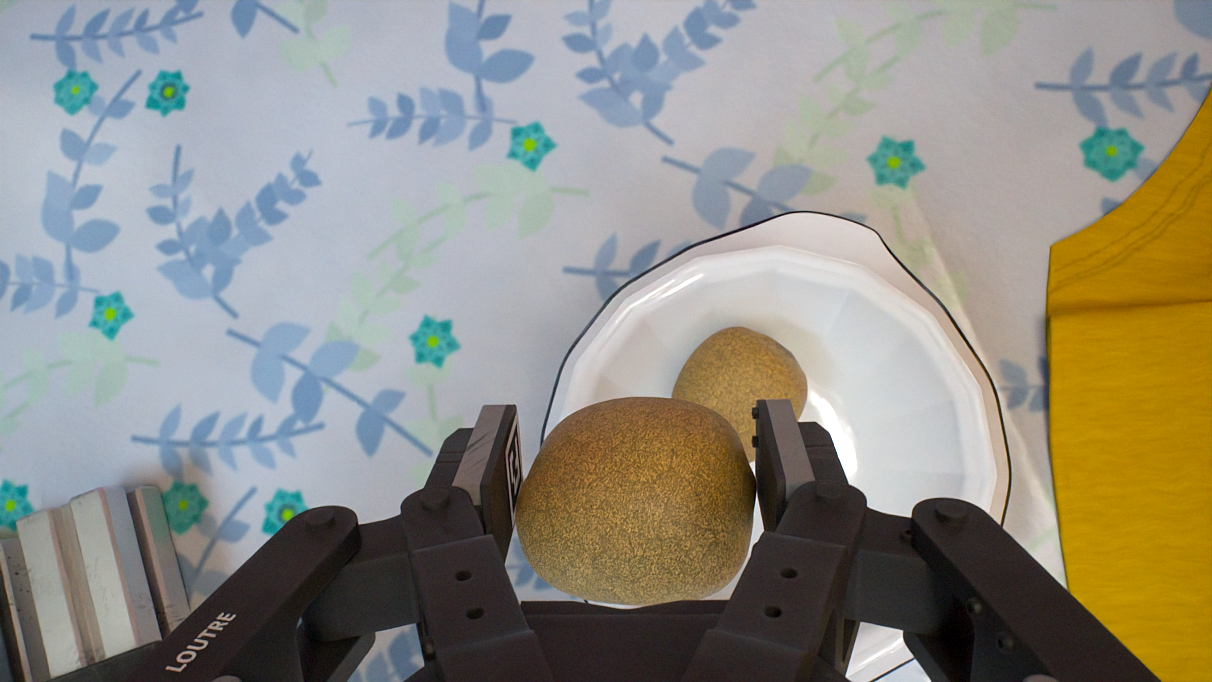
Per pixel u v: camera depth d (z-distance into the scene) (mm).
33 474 437
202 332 436
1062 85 395
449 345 417
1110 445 368
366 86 443
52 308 449
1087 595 362
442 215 427
